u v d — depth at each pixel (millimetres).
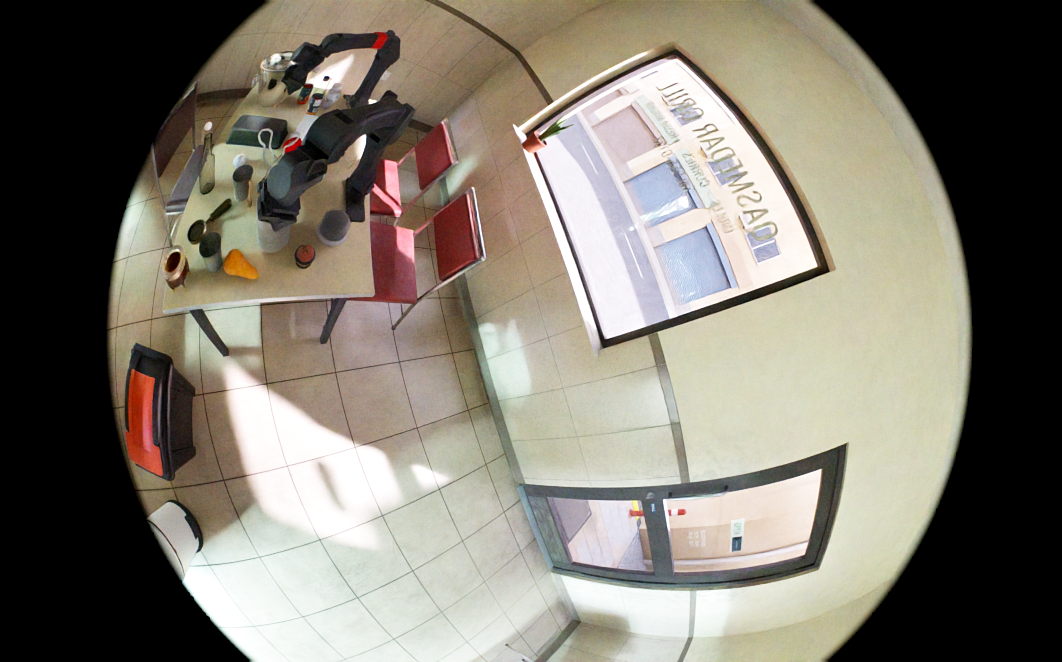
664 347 1167
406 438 1342
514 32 1181
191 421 381
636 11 793
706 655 657
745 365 944
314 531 736
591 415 1425
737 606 800
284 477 738
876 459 427
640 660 900
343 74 978
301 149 230
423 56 1185
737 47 554
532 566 1642
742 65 601
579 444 1486
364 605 696
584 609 1574
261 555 428
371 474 1109
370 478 1096
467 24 995
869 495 401
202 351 520
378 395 1292
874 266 467
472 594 1194
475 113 1759
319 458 923
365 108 298
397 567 969
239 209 360
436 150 1044
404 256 1146
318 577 610
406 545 1075
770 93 580
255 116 290
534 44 1324
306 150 240
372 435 1193
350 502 958
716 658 568
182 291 209
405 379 1453
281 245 474
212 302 301
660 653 904
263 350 827
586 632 1437
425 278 1755
